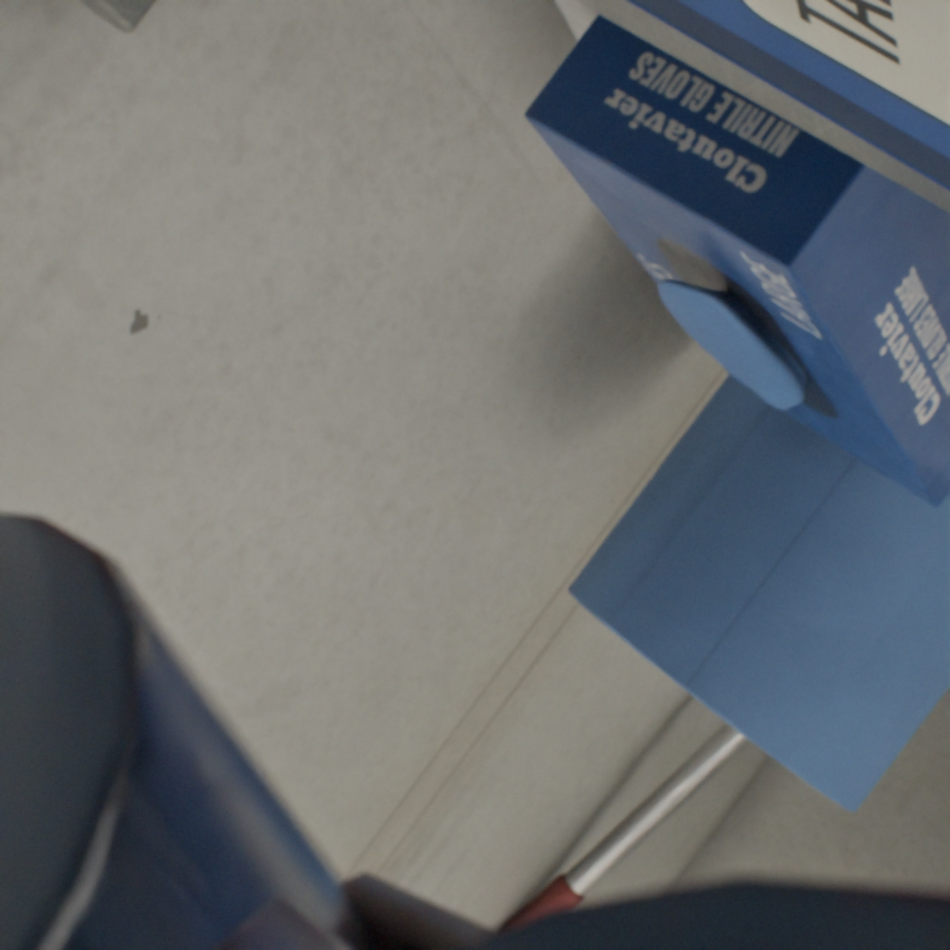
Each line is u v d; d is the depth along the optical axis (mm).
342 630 916
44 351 614
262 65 616
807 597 764
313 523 829
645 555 807
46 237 583
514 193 797
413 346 806
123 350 647
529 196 809
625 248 914
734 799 1843
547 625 1139
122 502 701
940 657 791
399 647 983
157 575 751
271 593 836
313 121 656
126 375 657
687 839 1783
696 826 1781
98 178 586
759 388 636
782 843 1824
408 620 971
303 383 753
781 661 764
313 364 751
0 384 607
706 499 792
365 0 639
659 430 1094
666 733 1500
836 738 775
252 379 722
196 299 663
